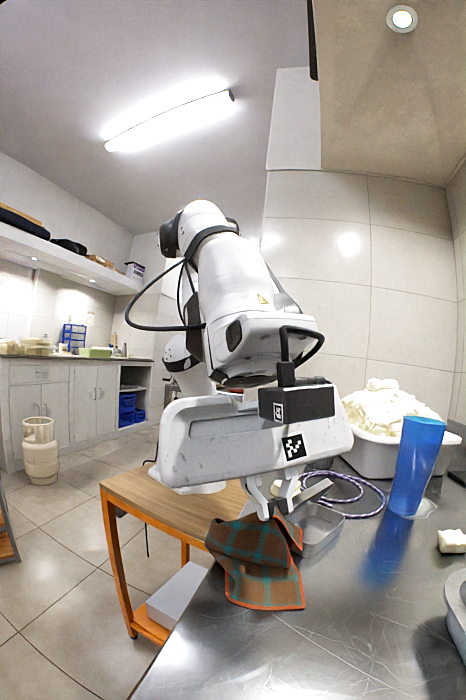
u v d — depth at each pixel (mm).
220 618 158
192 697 83
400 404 517
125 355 3085
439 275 781
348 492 423
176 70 836
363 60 299
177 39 594
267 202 932
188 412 210
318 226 890
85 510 1376
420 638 118
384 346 863
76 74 679
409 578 196
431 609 146
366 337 878
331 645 130
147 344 3551
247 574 207
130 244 3518
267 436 230
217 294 250
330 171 852
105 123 1228
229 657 120
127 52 624
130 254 3565
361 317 878
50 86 695
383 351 865
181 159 1836
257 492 219
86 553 1007
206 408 213
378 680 90
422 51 202
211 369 241
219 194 2462
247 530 226
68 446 2149
